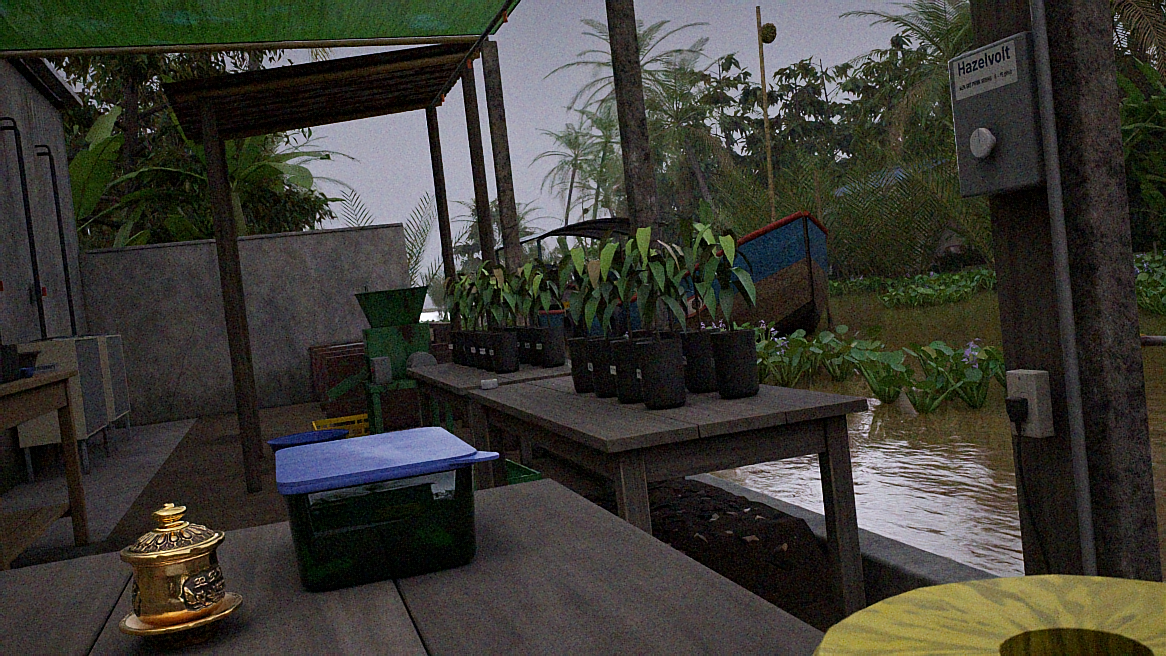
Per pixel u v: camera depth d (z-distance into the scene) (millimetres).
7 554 3298
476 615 638
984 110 1793
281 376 10784
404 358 6426
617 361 2634
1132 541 1643
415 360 6148
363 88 6416
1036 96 1694
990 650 206
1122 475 1637
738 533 2612
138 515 5195
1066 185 1658
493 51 5495
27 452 6910
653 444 2105
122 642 661
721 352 2500
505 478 3502
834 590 2321
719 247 43152
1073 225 1654
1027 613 223
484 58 5485
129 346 10337
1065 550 1842
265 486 5660
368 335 6358
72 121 13733
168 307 10447
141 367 10372
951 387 6380
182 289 10487
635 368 2617
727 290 2505
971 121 1828
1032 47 1691
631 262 2621
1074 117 1625
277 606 704
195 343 10526
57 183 9609
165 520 642
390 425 7625
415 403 7681
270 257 10747
